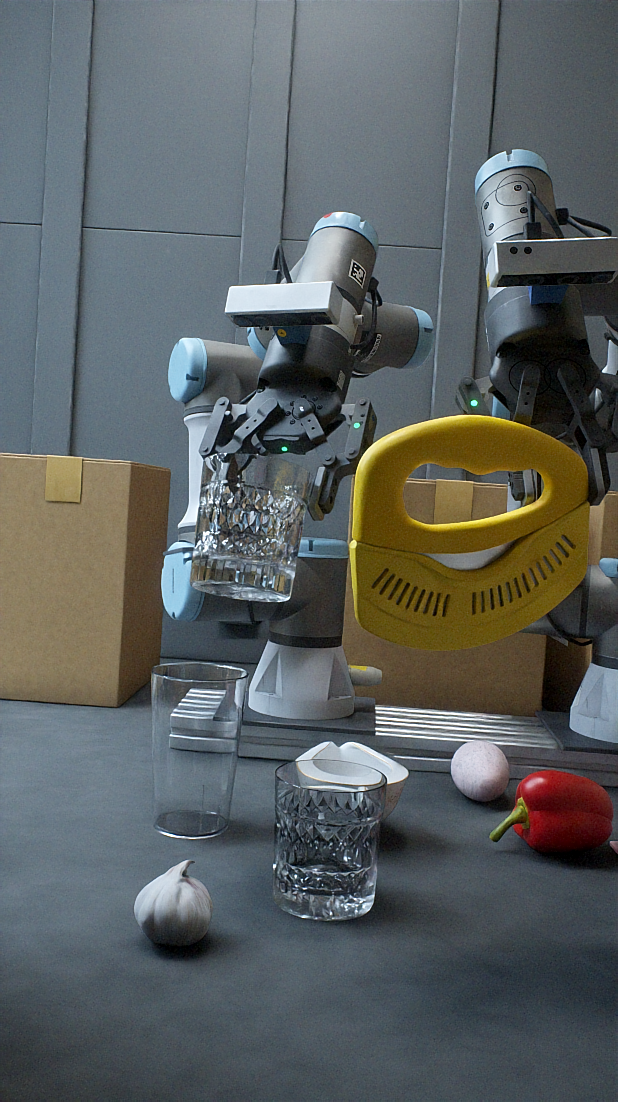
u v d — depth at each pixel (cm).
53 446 168.6
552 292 70.8
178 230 167.7
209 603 105.2
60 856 76.8
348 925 67.7
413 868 79.1
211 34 166.1
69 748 108.5
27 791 92.4
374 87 165.9
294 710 110.0
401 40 165.5
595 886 77.8
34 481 128.7
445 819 92.1
